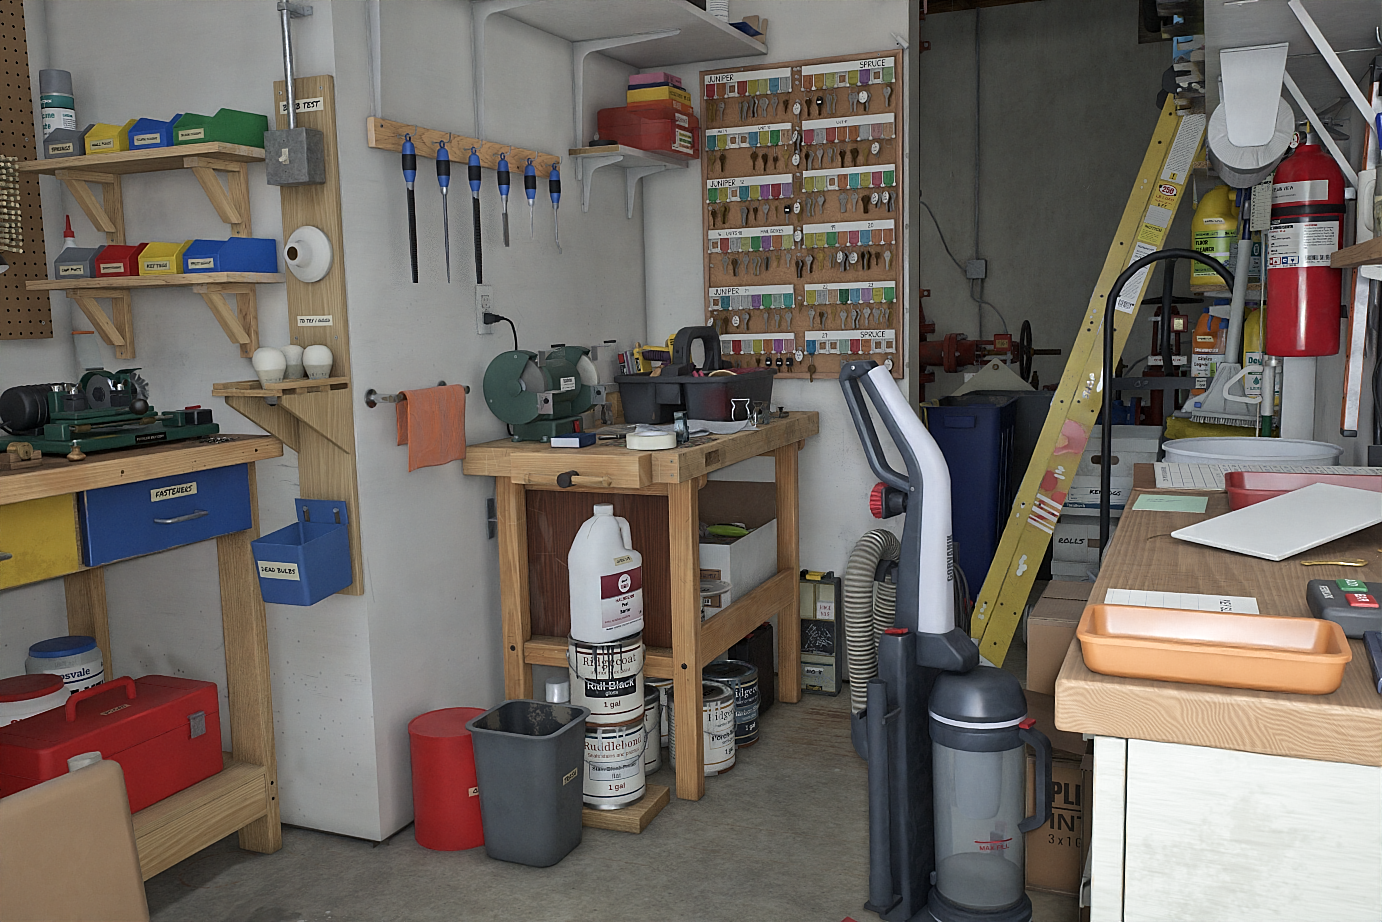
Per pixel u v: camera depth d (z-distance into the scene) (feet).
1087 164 21.128
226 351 8.477
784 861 8.102
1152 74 20.529
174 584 8.970
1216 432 10.359
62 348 8.989
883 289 11.160
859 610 6.258
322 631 8.444
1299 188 7.298
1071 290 21.501
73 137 8.417
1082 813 6.506
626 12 9.636
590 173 10.872
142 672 9.226
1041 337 21.812
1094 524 13.112
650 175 12.025
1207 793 2.226
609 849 8.348
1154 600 2.865
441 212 8.924
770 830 8.586
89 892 2.607
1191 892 2.260
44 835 2.532
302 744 8.654
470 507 9.389
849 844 8.332
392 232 8.396
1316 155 7.310
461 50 9.102
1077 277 21.432
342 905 7.648
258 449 7.944
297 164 7.720
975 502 14.409
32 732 7.255
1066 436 11.319
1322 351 7.379
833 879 7.831
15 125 8.507
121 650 9.289
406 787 8.728
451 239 9.052
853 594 6.261
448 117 8.972
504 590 9.588
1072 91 21.077
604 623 8.546
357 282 8.066
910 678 6.213
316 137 7.767
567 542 9.619
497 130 9.591
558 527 9.635
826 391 11.566
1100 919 2.341
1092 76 20.916
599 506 8.637
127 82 8.535
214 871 8.164
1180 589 2.975
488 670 9.694
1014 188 21.676
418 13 8.599
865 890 7.673
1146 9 19.222
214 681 8.929
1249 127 6.310
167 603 9.024
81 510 6.870
